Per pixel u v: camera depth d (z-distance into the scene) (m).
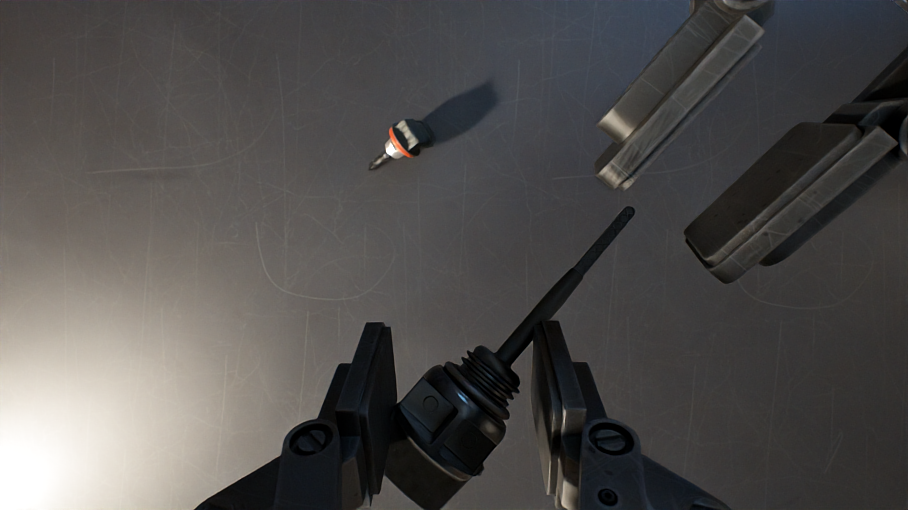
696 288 0.419
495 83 0.421
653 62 0.105
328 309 0.428
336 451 0.103
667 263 0.420
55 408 0.435
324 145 0.425
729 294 0.419
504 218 0.422
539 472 0.425
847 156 0.094
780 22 0.414
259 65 0.426
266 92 0.426
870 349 0.417
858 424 0.418
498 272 0.423
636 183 0.419
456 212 0.423
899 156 0.097
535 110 0.420
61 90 0.430
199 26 0.426
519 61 0.420
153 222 0.430
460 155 0.422
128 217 0.431
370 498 0.124
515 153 0.421
